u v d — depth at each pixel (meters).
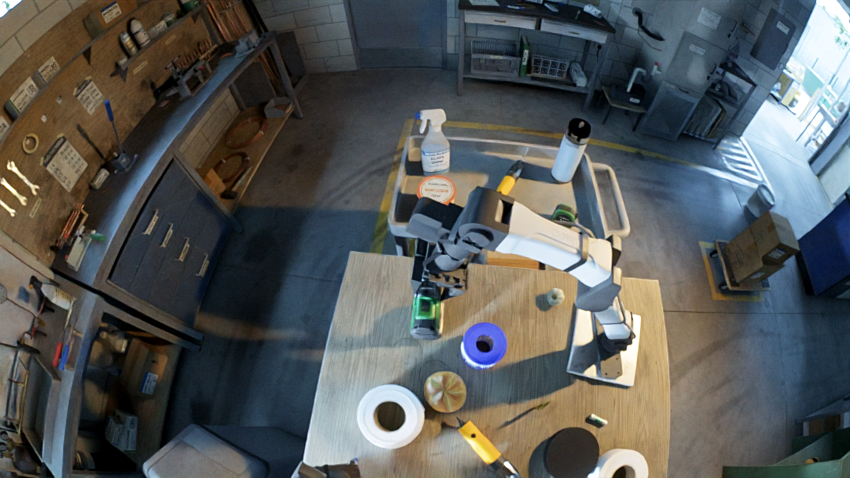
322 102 2.690
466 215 0.433
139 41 1.119
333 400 0.732
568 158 0.938
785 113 3.018
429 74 2.823
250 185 2.213
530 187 1.053
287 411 1.421
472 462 0.643
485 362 0.691
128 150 1.254
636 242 1.799
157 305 1.249
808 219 1.799
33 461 0.436
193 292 1.535
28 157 0.652
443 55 2.708
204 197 1.565
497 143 1.095
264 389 1.478
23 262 0.688
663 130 2.364
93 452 0.977
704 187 2.021
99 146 1.141
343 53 2.774
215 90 1.427
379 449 0.669
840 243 1.004
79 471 0.568
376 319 0.837
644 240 1.802
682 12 1.335
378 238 1.905
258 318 1.682
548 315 0.814
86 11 0.674
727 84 1.825
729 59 1.660
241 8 2.012
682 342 1.446
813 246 1.355
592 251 0.429
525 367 0.751
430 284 0.637
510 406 0.705
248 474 0.704
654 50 1.855
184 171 1.372
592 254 0.427
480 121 2.408
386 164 2.208
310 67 2.939
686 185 2.032
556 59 2.280
